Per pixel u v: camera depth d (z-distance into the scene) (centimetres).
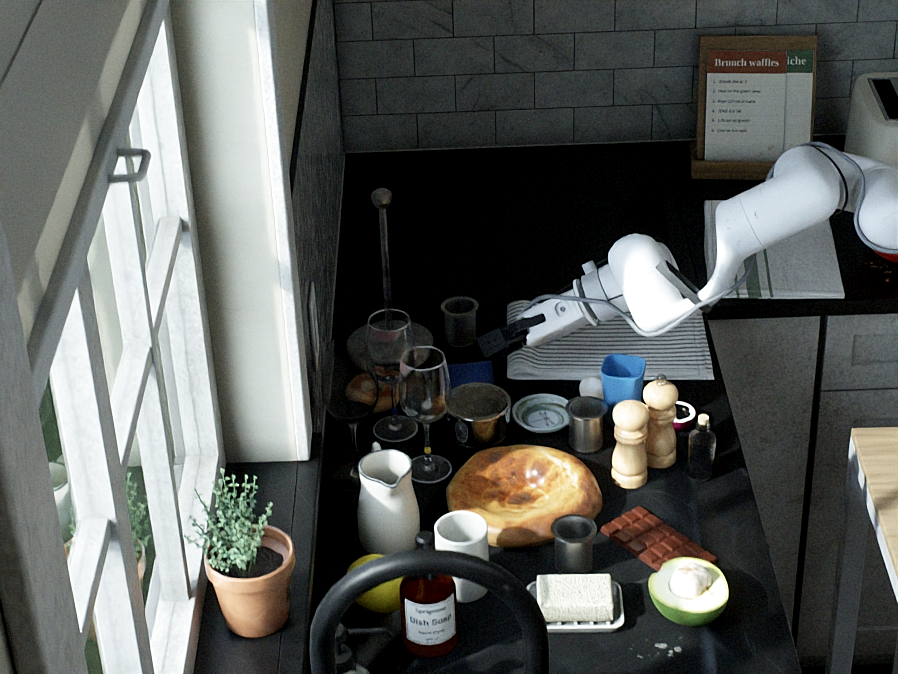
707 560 236.5
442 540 227.6
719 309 293.8
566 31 334.2
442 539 227.6
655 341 283.6
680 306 246.0
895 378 304.3
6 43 115.8
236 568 203.0
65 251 128.1
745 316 294.6
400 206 327.4
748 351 301.2
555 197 328.1
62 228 129.7
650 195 327.4
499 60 337.2
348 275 306.3
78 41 137.8
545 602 225.5
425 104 342.0
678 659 221.5
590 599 225.7
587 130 345.3
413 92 340.6
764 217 240.9
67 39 133.8
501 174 336.9
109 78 149.9
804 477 315.6
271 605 201.5
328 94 308.7
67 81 133.2
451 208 325.9
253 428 230.7
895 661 257.5
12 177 115.5
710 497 249.3
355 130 344.8
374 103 341.8
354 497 252.4
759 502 318.5
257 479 230.2
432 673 220.9
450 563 164.6
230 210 213.5
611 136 346.0
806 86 330.6
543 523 238.8
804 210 239.7
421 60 337.1
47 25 127.2
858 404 307.1
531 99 341.6
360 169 340.9
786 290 295.1
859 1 331.6
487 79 339.3
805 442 311.5
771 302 293.6
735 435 261.8
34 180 121.5
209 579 200.8
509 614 229.8
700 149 335.3
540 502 246.8
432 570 164.7
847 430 310.0
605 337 285.1
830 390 306.0
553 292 298.9
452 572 164.8
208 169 210.5
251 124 207.4
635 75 339.2
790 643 223.2
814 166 241.0
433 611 218.7
